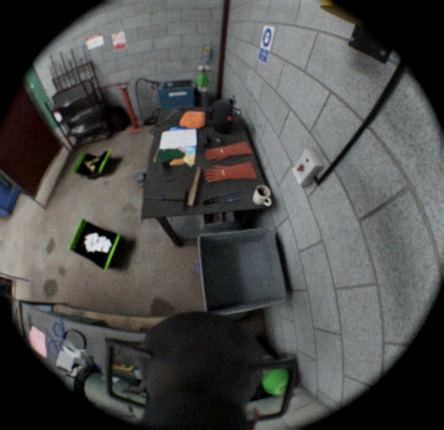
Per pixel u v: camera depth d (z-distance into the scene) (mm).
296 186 807
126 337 547
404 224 244
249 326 1326
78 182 1983
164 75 2082
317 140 584
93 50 1259
